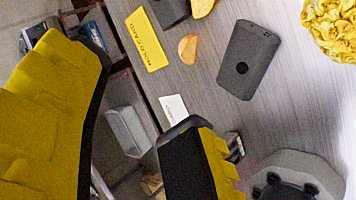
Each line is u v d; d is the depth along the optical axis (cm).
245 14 29.7
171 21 34.7
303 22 23.2
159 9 35.2
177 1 33.0
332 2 18.6
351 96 24.8
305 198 29.1
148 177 233.6
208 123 8.7
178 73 44.2
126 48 52.3
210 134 8.4
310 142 31.5
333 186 28.2
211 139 8.2
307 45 26.0
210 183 6.7
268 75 31.7
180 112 49.0
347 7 17.5
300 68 28.0
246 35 27.5
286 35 27.3
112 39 188.9
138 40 47.5
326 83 26.4
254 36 26.9
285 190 30.6
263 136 37.2
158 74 48.5
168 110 51.7
